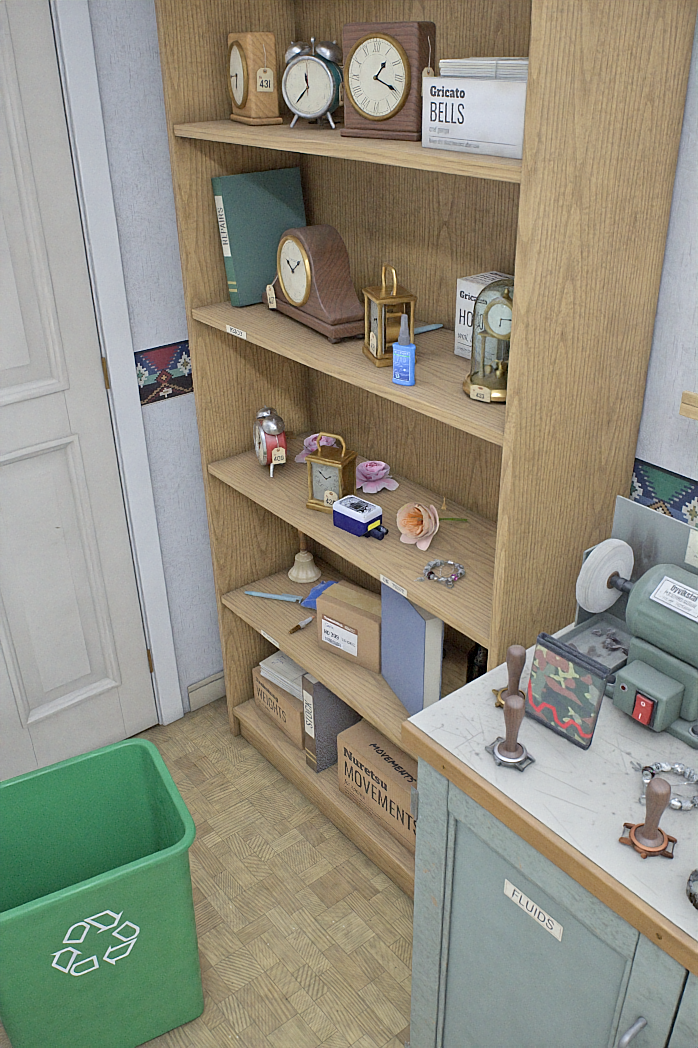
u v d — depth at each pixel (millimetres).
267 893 1959
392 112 1328
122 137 1789
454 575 1562
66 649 2166
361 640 1892
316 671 1917
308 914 1910
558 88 1038
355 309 1624
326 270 1617
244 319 1763
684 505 1413
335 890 1963
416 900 1267
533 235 1104
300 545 2212
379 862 2003
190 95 1669
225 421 1998
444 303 1669
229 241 1778
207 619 2409
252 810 2170
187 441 2158
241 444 2049
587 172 1123
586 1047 1069
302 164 1867
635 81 1116
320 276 1614
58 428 1938
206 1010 1722
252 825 2129
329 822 2133
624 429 1398
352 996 1743
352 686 1871
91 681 2259
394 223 1706
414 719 1141
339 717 2107
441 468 1828
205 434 1977
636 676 1097
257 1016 1710
